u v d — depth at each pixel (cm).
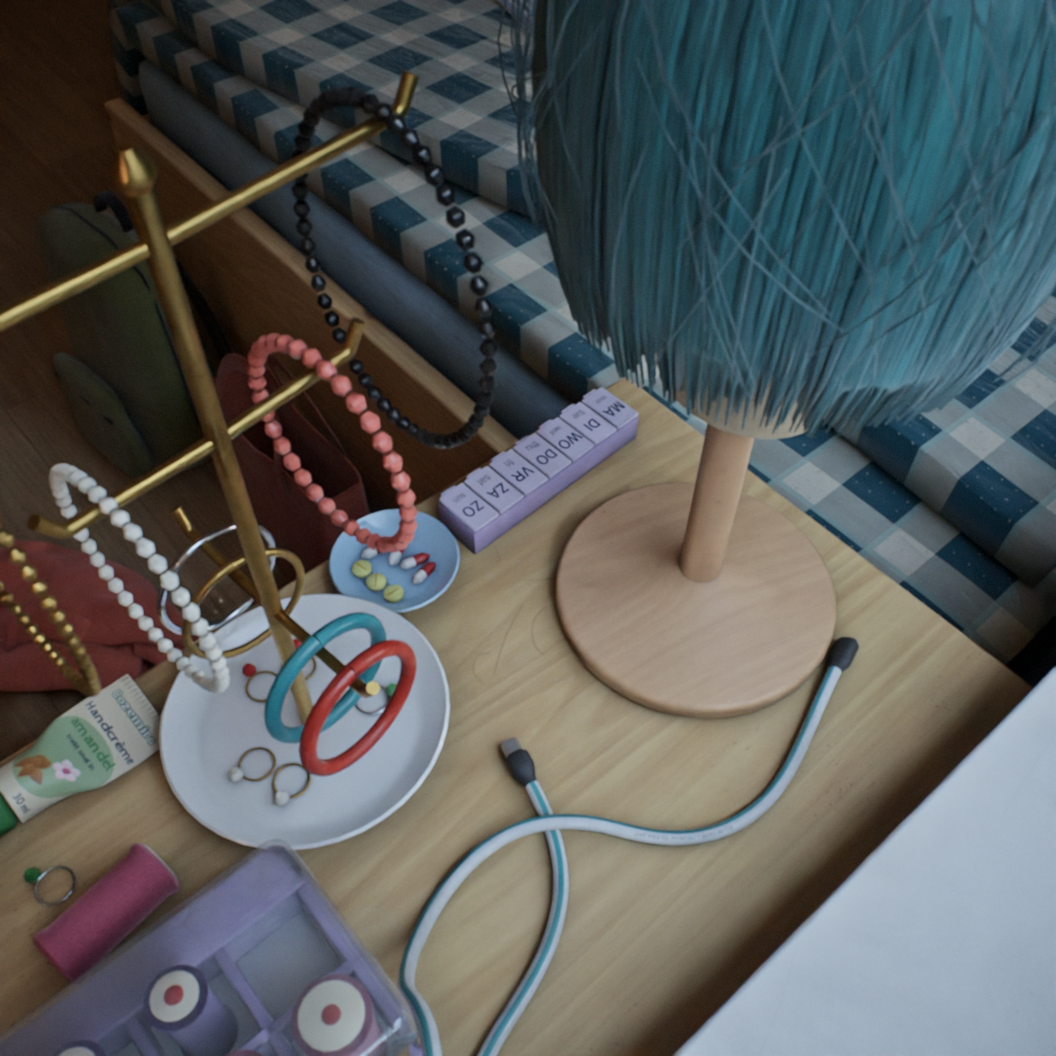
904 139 28.9
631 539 65.2
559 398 112.8
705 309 35.4
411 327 127.8
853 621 64.0
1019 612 89.1
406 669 50.6
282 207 139.3
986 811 49.0
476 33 137.7
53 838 54.7
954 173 29.5
